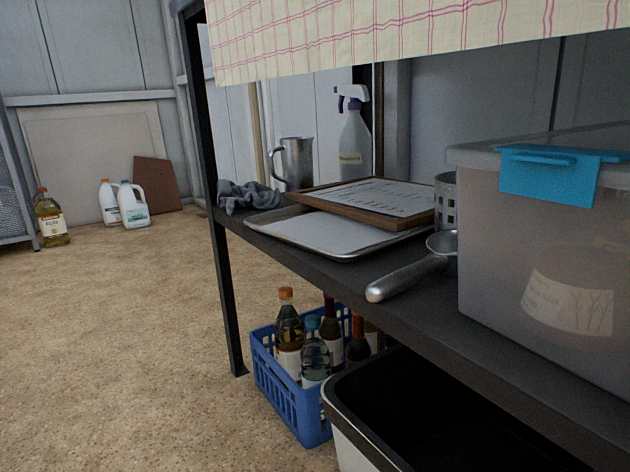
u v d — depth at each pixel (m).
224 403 1.018
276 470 0.825
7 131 2.211
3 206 2.085
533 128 0.825
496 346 0.384
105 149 2.692
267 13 0.490
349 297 0.522
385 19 0.334
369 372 0.741
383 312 0.466
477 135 0.938
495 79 0.871
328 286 0.562
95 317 1.481
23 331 1.417
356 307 0.513
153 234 2.397
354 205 0.765
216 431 0.933
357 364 0.730
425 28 0.304
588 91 0.727
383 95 1.104
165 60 2.785
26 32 2.377
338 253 0.617
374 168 1.311
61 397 1.077
